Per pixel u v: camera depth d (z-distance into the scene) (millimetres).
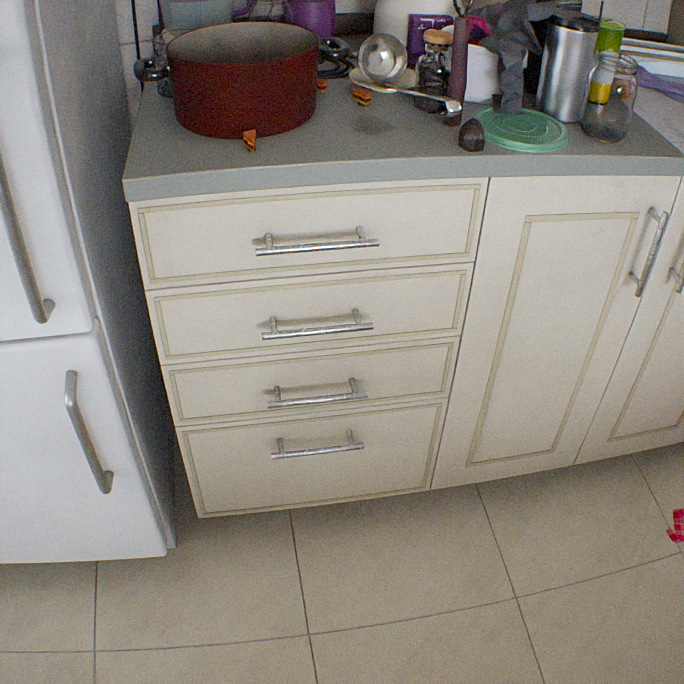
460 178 902
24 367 882
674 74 1240
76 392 890
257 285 967
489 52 946
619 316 1145
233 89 830
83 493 1091
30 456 1007
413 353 1115
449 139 906
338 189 883
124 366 1069
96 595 1300
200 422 1142
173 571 1357
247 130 874
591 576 1351
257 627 1268
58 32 718
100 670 1167
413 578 1362
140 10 1190
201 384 1081
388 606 1311
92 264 890
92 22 922
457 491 1536
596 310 1124
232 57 1001
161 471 1348
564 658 1205
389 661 1216
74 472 1050
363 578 1362
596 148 915
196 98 852
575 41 884
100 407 959
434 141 899
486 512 1493
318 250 891
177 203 855
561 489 1536
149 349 1377
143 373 1263
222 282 959
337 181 863
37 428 967
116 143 1135
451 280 1023
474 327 1099
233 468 1242
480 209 942
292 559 1394
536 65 1028
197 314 984
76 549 1208
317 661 1214
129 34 1219
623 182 947
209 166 831
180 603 1300
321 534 1444
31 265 776
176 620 1269
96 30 955
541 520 1471
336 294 1003
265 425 1171
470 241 975
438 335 1097
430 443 1292
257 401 1130
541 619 1278
